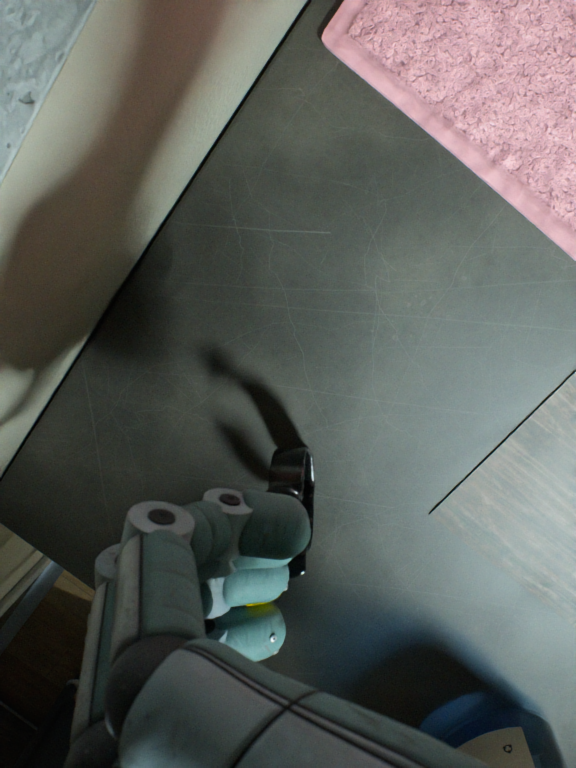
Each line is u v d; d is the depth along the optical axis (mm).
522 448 272
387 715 335
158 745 71
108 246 226
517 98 224
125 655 85
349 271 258
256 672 80
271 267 262
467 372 265
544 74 220
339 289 261
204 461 298
